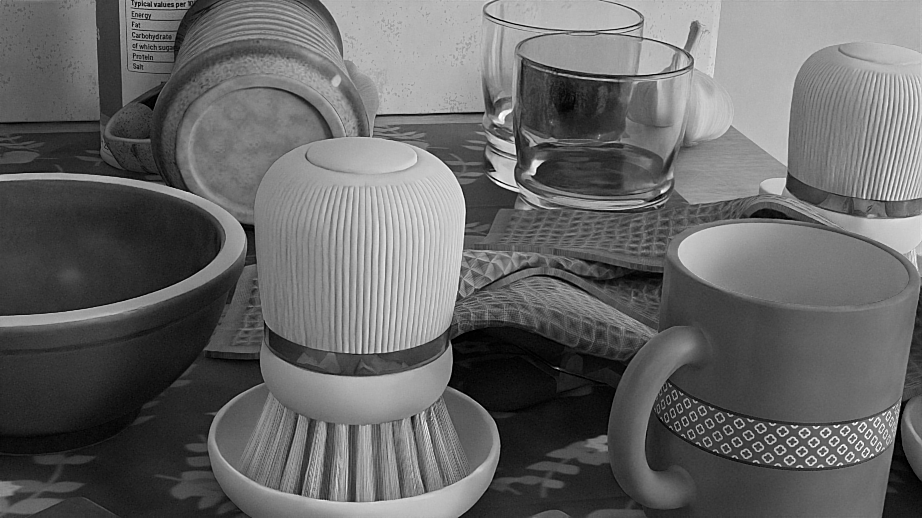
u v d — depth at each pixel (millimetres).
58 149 875
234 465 540
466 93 974
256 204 496
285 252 482
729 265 539
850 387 477
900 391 498
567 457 570
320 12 806
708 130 922
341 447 503
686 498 499
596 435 587
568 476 557
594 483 553
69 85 915
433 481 516
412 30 951
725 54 1014
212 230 588
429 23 952
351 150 499
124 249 622
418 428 514
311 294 482
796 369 472
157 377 536
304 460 515
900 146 643
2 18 892
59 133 903
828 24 1023
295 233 477
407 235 476
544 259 669
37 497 527
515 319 574
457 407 566
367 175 480
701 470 497
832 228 533
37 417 521
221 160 735
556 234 716
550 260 670
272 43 717
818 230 534
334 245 474
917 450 544
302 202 477
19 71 906
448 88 970
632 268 679
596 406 609
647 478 483
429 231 481
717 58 1013
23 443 546
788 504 489
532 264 668
